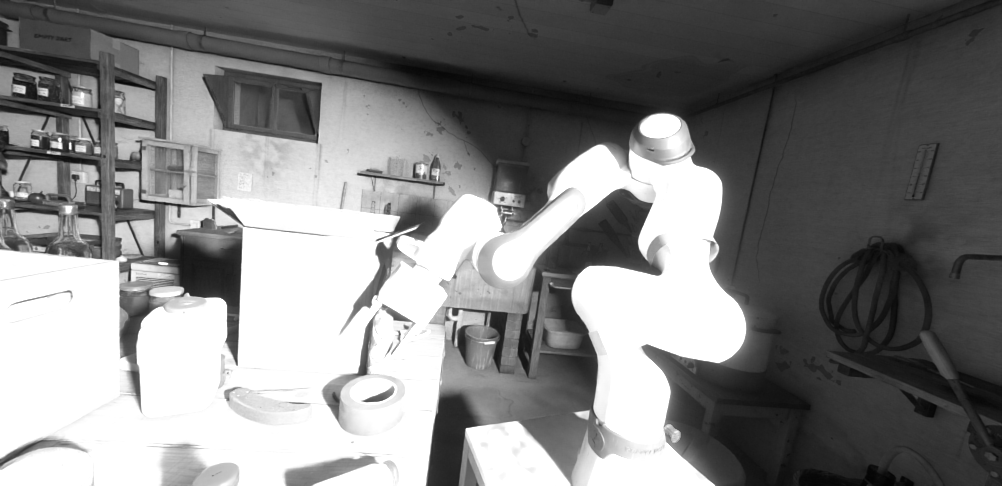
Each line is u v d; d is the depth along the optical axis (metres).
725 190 2.345
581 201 0.637
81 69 2.302
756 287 2.017
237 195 2.688
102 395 0.552
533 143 2.851
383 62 2.661
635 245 2.656
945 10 1.328
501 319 2.720
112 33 2.371
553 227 0.612
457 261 0.647
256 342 0.708
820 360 1.627
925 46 1.376
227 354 0.755
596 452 0.538
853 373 1.172
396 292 0.628
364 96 2.681
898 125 1.434
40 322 0.457
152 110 2.556
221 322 0.599
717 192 0.581
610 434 0.519
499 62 2.394
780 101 2.004
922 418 1.261
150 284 0.895
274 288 0.698
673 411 2.003
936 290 1.263
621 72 2.299
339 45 2.458
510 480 0.570
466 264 2.328
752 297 2.036
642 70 2.227
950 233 1.245
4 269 0.530
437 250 0.628
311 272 0.701
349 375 0.734
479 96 2.648
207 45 2.414
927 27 1.321
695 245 0.525
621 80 2.431
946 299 1.235
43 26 2.095
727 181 2.336
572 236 2.988
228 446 0.505
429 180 2.648
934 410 1.225
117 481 0.429
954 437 1.178
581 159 0.698
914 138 1.377
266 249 0.687
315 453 0.517
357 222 0.652
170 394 0.535
